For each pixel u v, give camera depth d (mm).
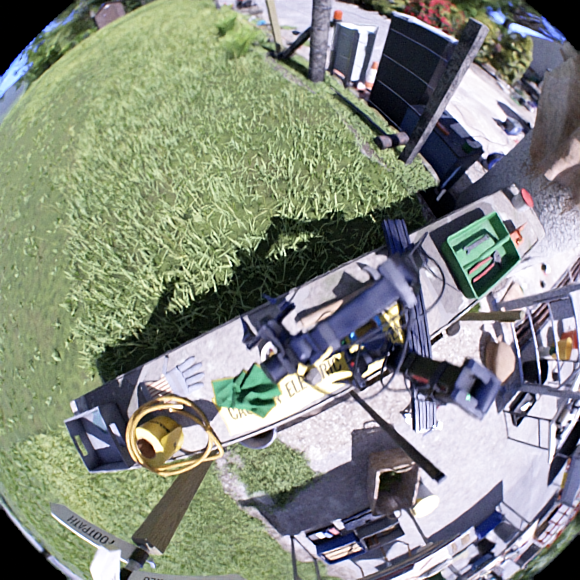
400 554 1198
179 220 1017
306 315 734
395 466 1196
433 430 1529
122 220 1179
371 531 1231
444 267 791
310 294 769
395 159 1355
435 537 1231
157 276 1122
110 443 616
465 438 1500
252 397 675
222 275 1139
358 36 1082
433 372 408
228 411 685
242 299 1117
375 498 1143
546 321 1712
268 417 685
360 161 1327
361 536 1210
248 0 2451
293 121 1383
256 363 719
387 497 1294
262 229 1196
